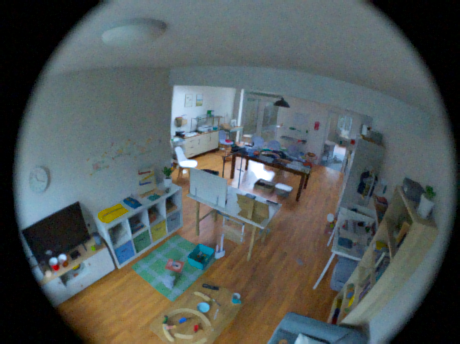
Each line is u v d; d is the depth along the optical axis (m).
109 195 2.435
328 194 5.311
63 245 1.666
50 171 1.525
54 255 1.527
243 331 1.846
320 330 1.341
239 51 1.273
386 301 1.120
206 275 2.608
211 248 2.916
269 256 3.077
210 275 2.618
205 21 0.640
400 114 1.415
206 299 1.784
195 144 6.393
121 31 0.519
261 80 2.080
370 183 2.901
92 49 0.800
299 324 1.435
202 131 6.691
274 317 2.046
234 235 3.457
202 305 1.716
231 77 2.242
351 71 1.097
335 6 0.324
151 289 2.210
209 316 1.609
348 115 6.353
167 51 1.303
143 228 2.732
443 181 0.875
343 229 2.480
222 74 2.284
